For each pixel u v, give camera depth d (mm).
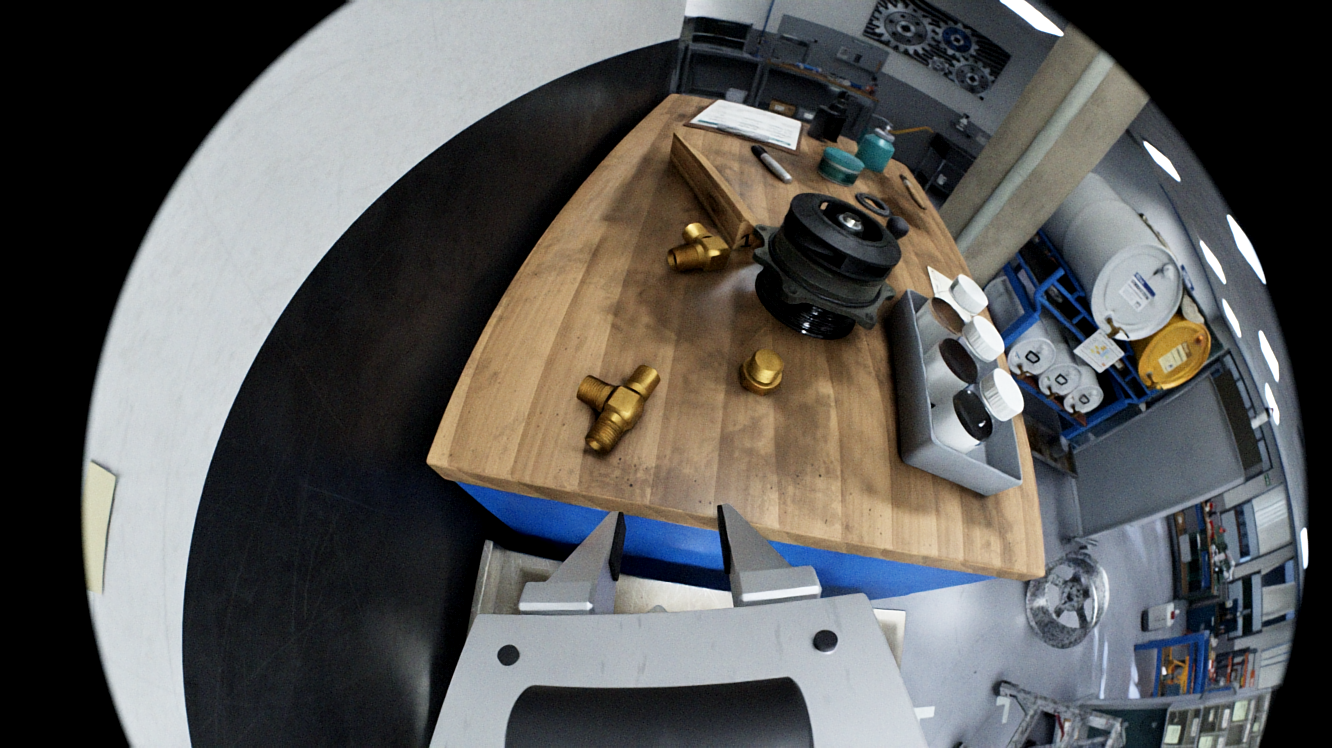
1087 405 1369
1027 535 331
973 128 2140
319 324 120
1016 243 903
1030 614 1581
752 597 107
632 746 57
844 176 458
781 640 89
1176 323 519
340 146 65
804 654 85
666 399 295
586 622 97
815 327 331
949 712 1383
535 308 302
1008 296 1275
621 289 322
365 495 202
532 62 152
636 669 85
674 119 487
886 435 323
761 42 1924
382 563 231
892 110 2419
